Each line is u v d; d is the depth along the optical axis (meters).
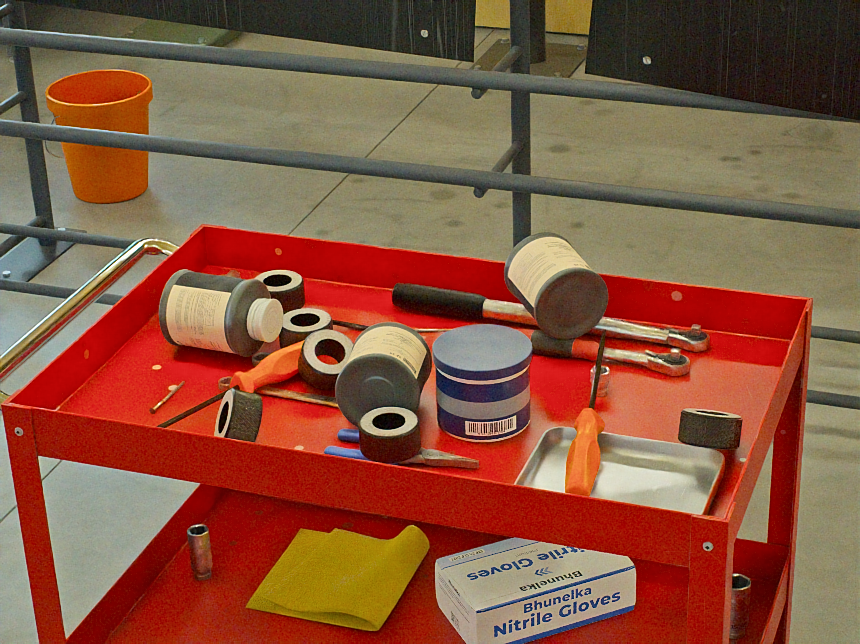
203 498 2.416
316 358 2.019
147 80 4.561
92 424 1.894
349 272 2.271
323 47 5.597
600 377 1.993
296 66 3.575
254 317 2.065
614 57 3.340
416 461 1.887
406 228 4.380
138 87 4.613
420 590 2.272
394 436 1.859
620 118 4.983
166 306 2.092
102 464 1.914
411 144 4.862
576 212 4.432
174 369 2.094
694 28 3.262
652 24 3.287
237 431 1.886
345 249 2.258
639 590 2.257
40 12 6.006
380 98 5.182
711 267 4.136
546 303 2.049
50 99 4.456
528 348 1.925
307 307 2.225
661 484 1.839
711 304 2.121
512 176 3.534
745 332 2.123
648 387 2.022
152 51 3.672
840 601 3.002
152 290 2.203
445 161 4.748
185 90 5.293
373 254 2.248
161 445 1.875
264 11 3.543
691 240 4.268
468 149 4.817
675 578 2.278
